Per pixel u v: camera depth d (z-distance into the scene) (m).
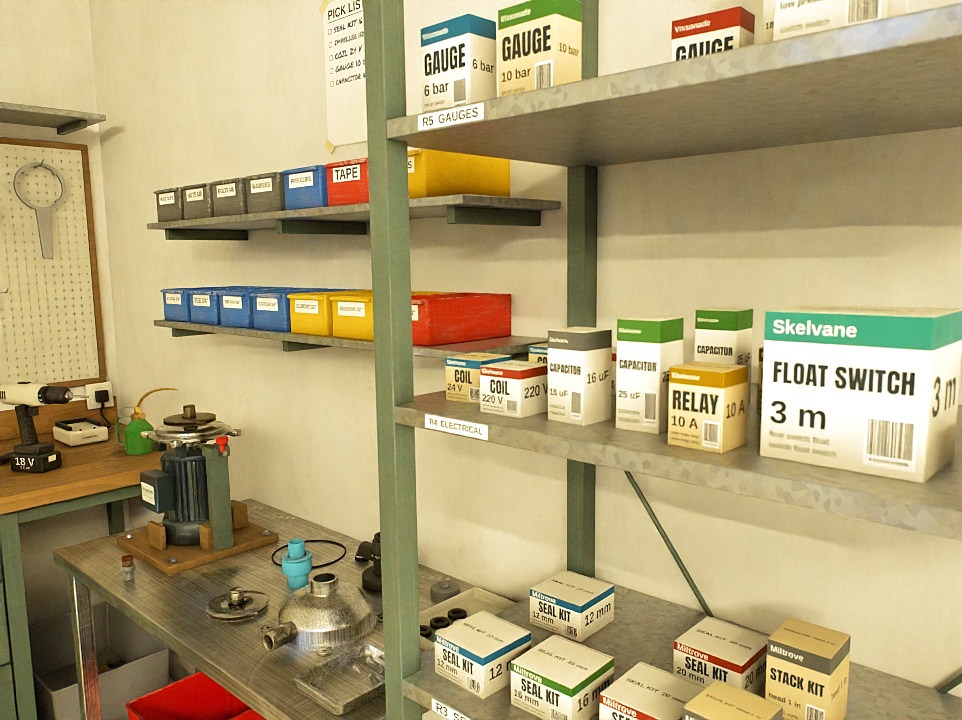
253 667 1.214
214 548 1.658
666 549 1.205
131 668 2.167
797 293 1.023
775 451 0.673
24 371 2.391
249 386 2.029
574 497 1.269
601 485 1.278
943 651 0.949
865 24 0.540
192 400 2.263
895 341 0.597
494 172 1.287
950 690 0.948
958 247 0.891
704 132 0.883
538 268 1.320
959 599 0.930
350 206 1.281
